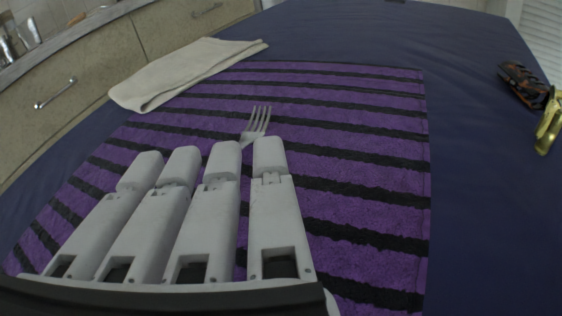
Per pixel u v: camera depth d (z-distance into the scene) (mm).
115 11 462
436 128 229
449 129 225
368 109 260
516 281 114
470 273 129
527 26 604
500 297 112
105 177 249
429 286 131
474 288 122
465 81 284
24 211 235
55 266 52
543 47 602
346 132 239
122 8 474
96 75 487
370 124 242
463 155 199
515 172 173
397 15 523
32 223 212
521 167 175
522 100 227
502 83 272
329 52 393
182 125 295
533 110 224
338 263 151
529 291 106
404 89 279
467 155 198
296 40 457
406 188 182
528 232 134
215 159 105
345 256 154
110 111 382
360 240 160
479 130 217
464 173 185
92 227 67
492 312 107
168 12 595
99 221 70
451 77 295
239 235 177
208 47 499
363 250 154
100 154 285
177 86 358
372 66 331
